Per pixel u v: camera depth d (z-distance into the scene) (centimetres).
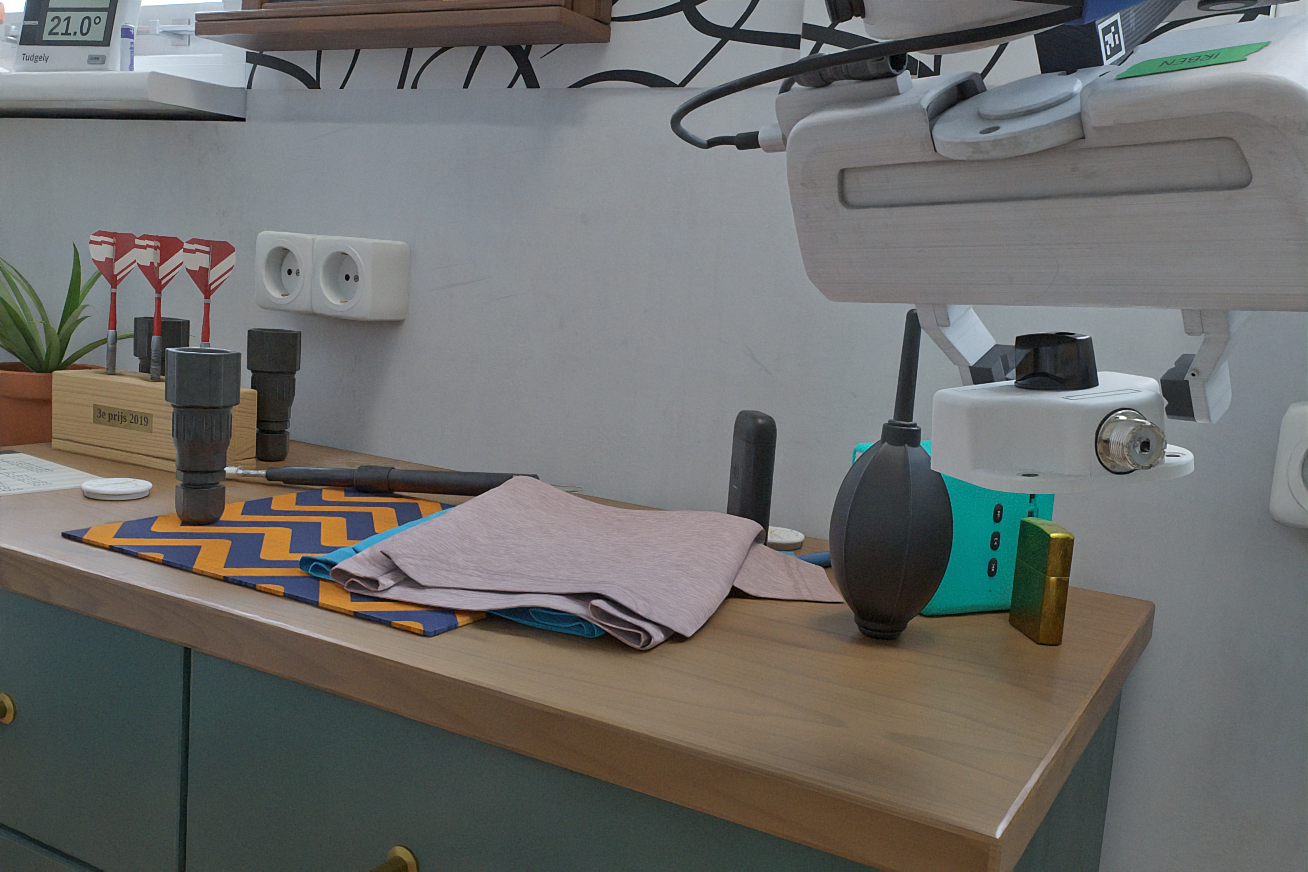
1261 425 65.7
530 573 58.9
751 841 42.8
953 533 60.6
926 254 41.8
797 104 44.0
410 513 74.7
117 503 72.7
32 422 102.9
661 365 83.9
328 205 98.0
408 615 54.0
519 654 50.7
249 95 104.4
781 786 40.7
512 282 89.6
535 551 61.0
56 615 61.7
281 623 52.4
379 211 95.4
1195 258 35.2
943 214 40.5
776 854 42.4
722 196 80.5
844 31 75.3
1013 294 40.2
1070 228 37.5
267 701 54.5
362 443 98.4
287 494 77.5
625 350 85.3
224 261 84.2
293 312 95.3
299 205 99.6
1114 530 69.9
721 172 80.4
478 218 90.7
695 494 83.4
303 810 54.0
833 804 39.8
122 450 85.2
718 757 41.9
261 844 55.5
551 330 88.2
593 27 83.8
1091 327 69.6
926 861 38.4
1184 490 67.9
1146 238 35.9
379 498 78.4
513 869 48.3
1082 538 70.9
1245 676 67.2
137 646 58.8
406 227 94.2
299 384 101.3
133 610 56.8
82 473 80.0
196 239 83.3
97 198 112.1
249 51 103.6
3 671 64.4
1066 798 56.0
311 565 58.8
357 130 95.8
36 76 103.0
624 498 86.3
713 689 48.2
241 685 55.3
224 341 105.3
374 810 51.8
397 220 94.6
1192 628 68.3
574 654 51.2
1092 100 33.7
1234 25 34.9
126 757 59.9
